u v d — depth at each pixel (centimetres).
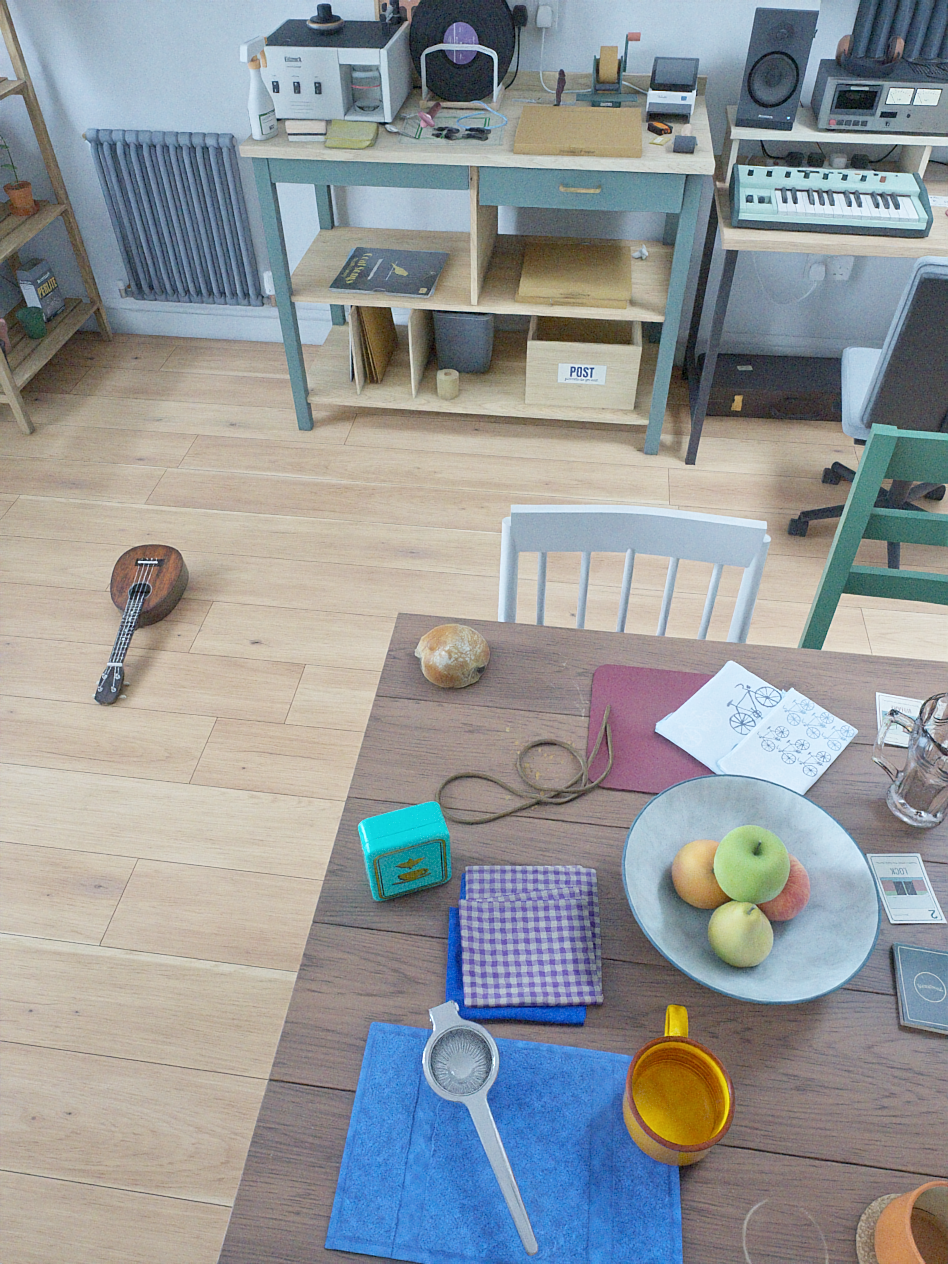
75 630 238.1
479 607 243.0
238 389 323.8
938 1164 83.4
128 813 197.8
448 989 94.4
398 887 101.0
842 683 125.0
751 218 234.1
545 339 317.1
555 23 259.7
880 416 212.6
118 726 215.1
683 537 131.5
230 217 311.3
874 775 114.1
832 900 97.5
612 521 131.4
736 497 276.3
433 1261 78.1
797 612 240.5
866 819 109.5
